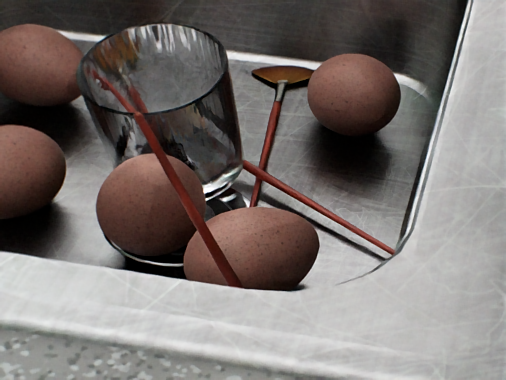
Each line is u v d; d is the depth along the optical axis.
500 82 0.510
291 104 0.797
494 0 0.575
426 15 0.794
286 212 0.619
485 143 0.470
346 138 0.765
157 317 0.377
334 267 0.657
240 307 0.383
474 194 0.441
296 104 0.797
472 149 0.466
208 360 0.365
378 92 0.724
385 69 0.738
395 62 0.826
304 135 0.766
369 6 0.803
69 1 0.845
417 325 0.380
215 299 0.386
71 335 0.371
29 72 0.737
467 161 0.459
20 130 0.659
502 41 0.541
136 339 0.368
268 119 0.780
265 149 0.739
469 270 0.404
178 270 0.649
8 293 0.383
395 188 0.722
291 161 0.741
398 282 0.397
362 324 0.379
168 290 0.389
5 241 0.663
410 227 0.426
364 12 0.806
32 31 0.749
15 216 0.662
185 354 0.366
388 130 0.775
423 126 0.781
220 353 0.365
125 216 0.609
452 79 0.512
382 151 0.755
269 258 0.590
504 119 0.485
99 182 0.713
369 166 0.740
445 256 0.410
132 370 0.361
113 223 0.617
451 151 0.464
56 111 0.777
